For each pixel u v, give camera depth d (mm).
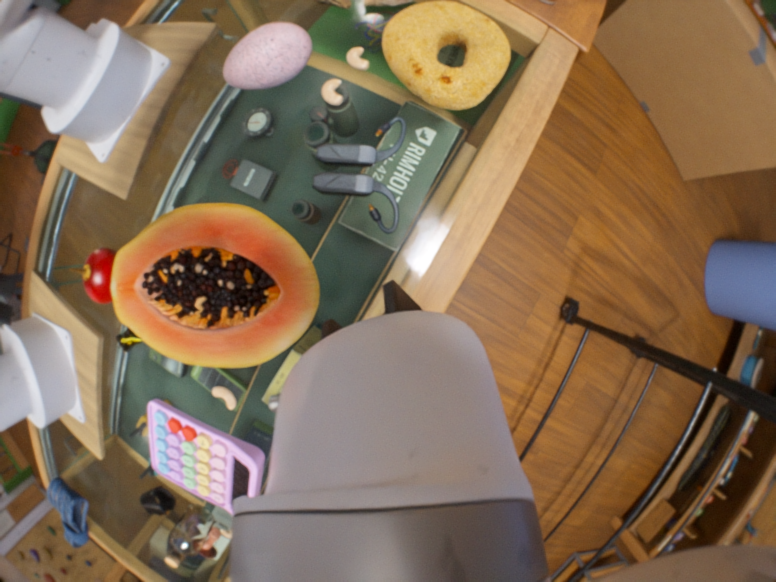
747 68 321
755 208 1156
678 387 1276
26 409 164
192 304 217
